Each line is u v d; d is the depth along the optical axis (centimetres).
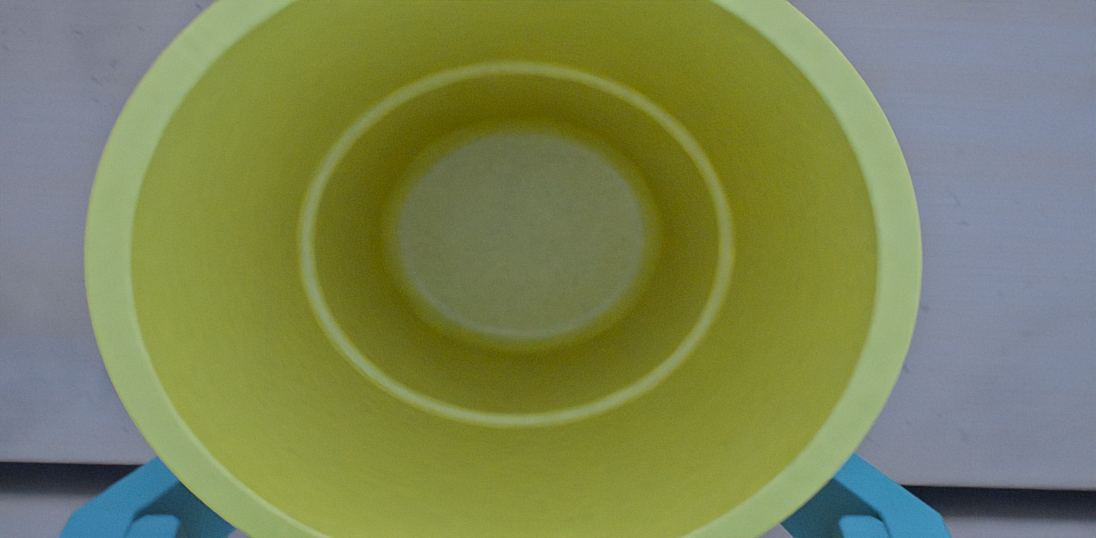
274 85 10.5
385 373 14.6
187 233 10.3
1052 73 20.0
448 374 16.4
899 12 19.7
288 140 12.3
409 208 19.4
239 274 11.9
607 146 19.1
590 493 11.5
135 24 19.4
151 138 8.9
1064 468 20.9
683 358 14.6
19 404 20.1
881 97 19.9
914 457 20.8
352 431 12.3
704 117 12.9
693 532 9.5
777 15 9.0
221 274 11.3
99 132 19.6
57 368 20.1
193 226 10.4
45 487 21.1
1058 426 20.8
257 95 10.4
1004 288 20.4
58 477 21.8
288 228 13.7
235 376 10.8
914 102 19.9
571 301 19.7
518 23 11.8
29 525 20.4
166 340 9.6
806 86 9.2
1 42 19.3
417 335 17.9
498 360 18.6
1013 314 20.5
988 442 20.8
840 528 12.1
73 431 20.2
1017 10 19.8
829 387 9.7
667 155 15.7
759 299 12.9
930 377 20.6
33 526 20.4
